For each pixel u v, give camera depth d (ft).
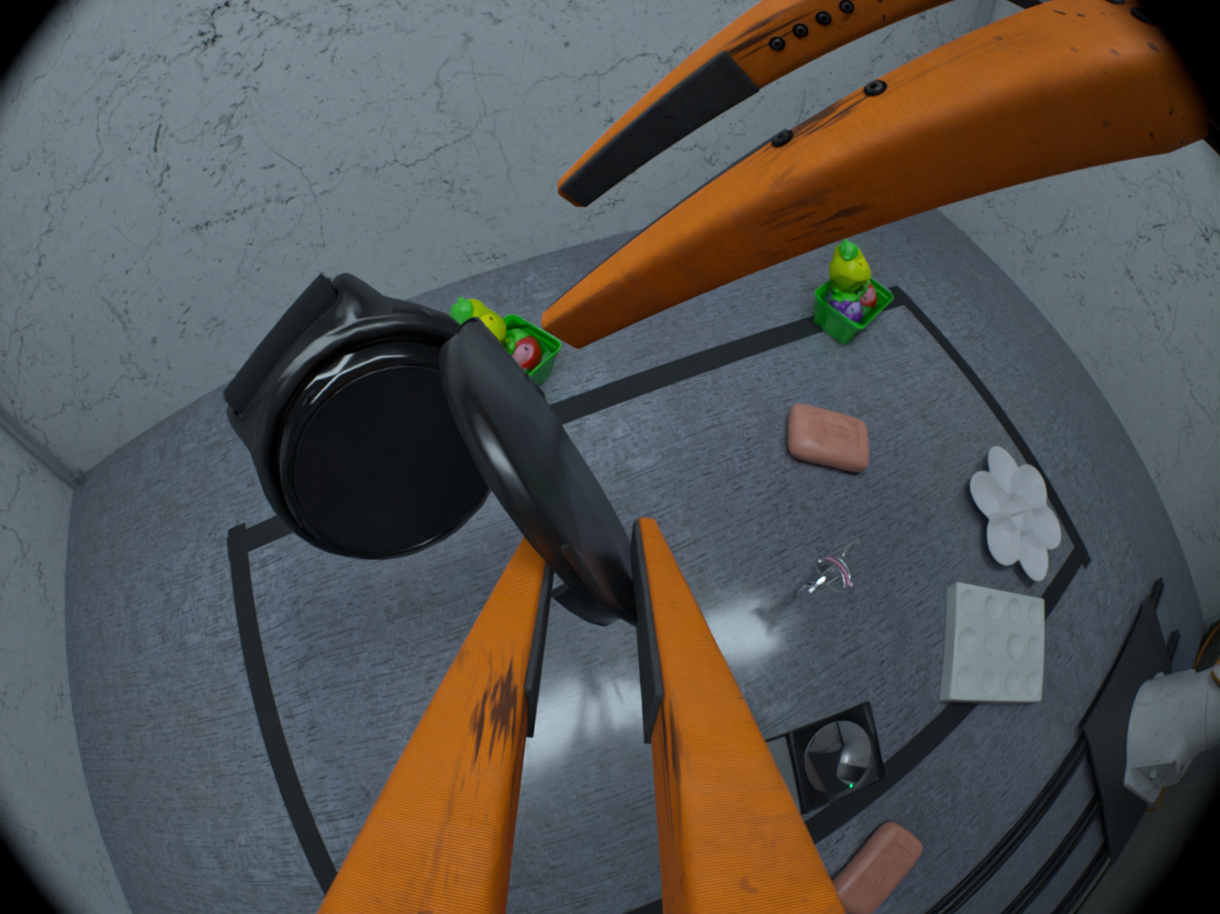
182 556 1.331
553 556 0.263
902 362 1.788
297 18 0.767
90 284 0.963
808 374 1.733
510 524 1.437
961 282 2.139
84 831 0.560
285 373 0.379
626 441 1.580
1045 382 1.795
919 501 1.468
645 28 1.273
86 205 0.746
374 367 0.399
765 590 1.335
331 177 1.314
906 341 1.854
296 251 1.473
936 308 1.992
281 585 1.312
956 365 1.801
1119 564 1.269
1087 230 1.493
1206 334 0.850
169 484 1.478
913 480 1.510
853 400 1.678
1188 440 1.146
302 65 0.917
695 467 1.535
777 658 1.235
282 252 1.441
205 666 1.144
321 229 1.460
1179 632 1.000
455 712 0.181
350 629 1.260
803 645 1.249
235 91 0.852
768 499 1.479
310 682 1.168
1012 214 2.001
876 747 1.053
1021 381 1.783
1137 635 1.007
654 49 1.366
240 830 0.876
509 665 0.213
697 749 0.172
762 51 0.233
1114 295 1.481
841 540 1.406
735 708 0.194
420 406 0.450
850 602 1.306
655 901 0.887
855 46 1.495
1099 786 0.731
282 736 1.070
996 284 2.184
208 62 0.707
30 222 0.578
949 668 1.135
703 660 0.225
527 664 0.219
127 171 0.790
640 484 1.505
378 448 0.445
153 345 1.357
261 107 0.956
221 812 0.893
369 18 0.894
